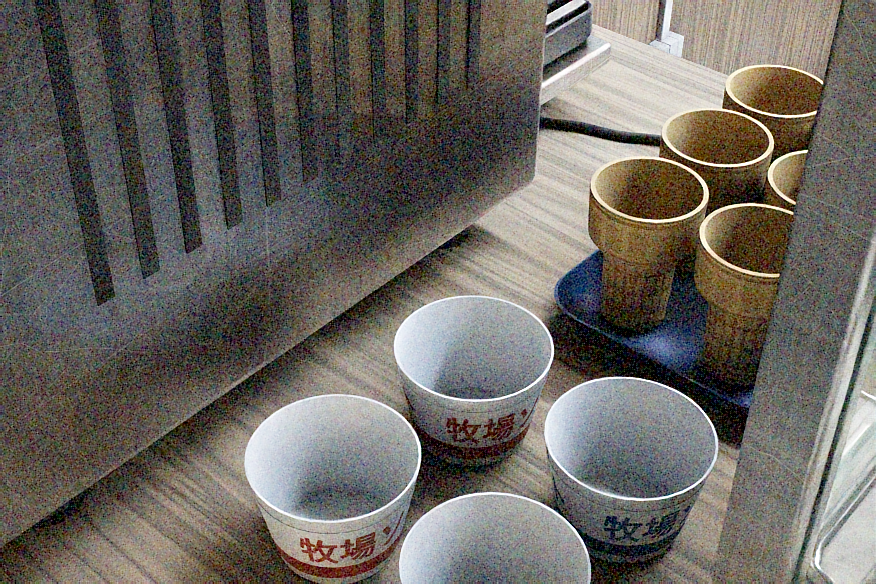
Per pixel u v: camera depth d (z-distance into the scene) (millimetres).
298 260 575
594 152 797
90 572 540
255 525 561
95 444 523
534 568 517
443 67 596
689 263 692
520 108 666
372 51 551
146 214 488
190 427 608
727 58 2044
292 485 561
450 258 712
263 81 507
